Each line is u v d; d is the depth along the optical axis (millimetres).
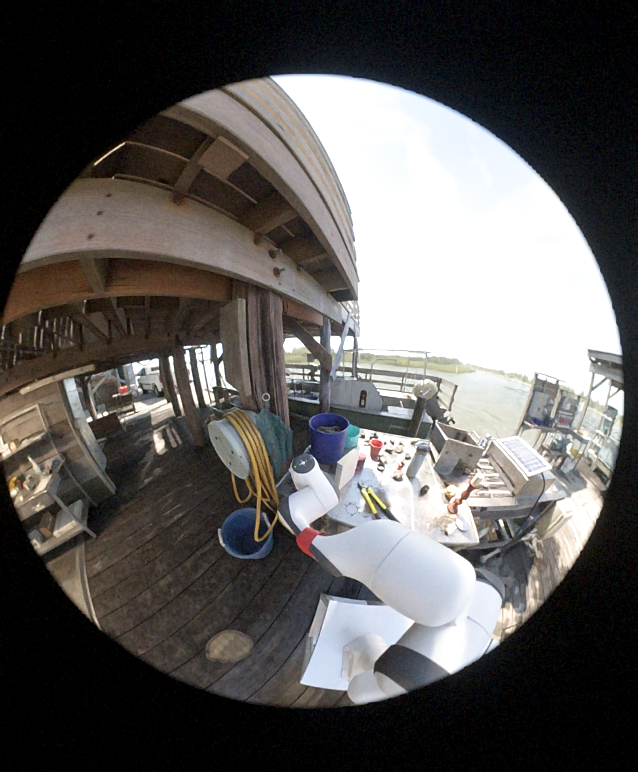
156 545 422
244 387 579
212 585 340
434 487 540
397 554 80
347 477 688
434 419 3597
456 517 318
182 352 1698
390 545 96
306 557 732
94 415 1439
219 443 592
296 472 323
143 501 774
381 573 69
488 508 285
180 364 1694
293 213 265
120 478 839
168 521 728
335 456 852
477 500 328
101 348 566
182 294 371
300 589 455
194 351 3469
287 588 458
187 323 1588
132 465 1180
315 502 276
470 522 251
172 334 1460
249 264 379
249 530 934
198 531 775
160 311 1053
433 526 336
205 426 2852
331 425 1052
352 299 1242
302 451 2238
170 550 460
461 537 216
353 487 678
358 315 4873
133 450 1497
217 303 1057
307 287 767
